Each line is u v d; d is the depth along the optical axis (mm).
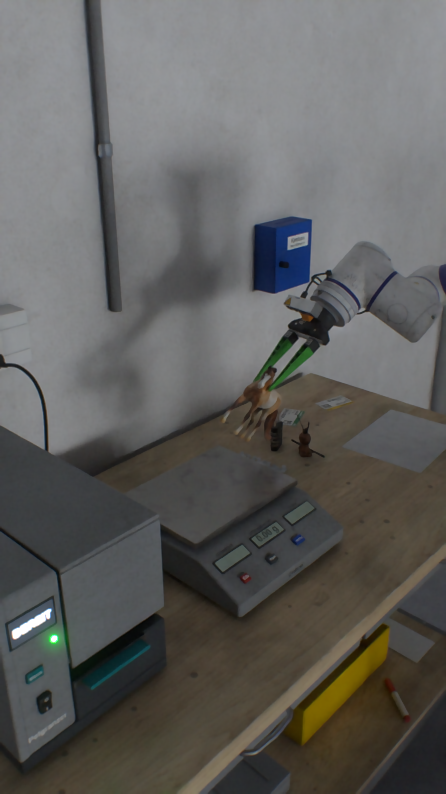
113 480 1691
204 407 1989
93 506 1047
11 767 995
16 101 1334
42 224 1449
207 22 1612
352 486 1657
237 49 1702
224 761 1026
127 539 993
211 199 1780
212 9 1612
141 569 1034
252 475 1492
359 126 2149
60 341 1564
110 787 966
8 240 1403
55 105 1395
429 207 2606
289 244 1940
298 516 1422
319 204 2113
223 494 1426
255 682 1129
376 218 2364
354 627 1239
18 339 1414
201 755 1010
